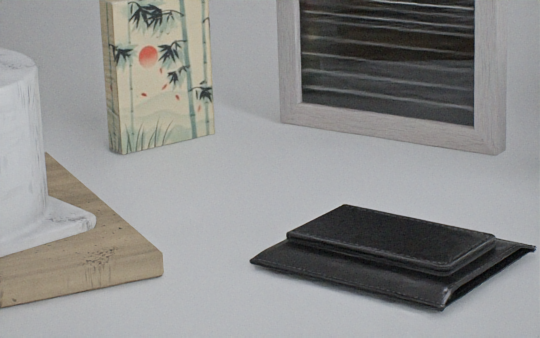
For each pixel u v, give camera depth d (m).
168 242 0.678
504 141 0.798
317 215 0.707
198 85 0.841
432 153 0.801
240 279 0.629
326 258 0.625
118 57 0.804
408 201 0.722
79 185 0.726
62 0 1.305
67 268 0.615
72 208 0.676
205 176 0.775
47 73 1.026
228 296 0.610
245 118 0.887
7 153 0.630
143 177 0.778
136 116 0.819
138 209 0.726
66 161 0.812
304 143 0.829
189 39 0.830
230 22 1.178
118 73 0.806
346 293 0.609
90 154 0.824
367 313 0.587
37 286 0.609
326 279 0.613
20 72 0.648
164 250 0.667
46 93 0.968
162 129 0.832
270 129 0.861
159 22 0.815
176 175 0.779
